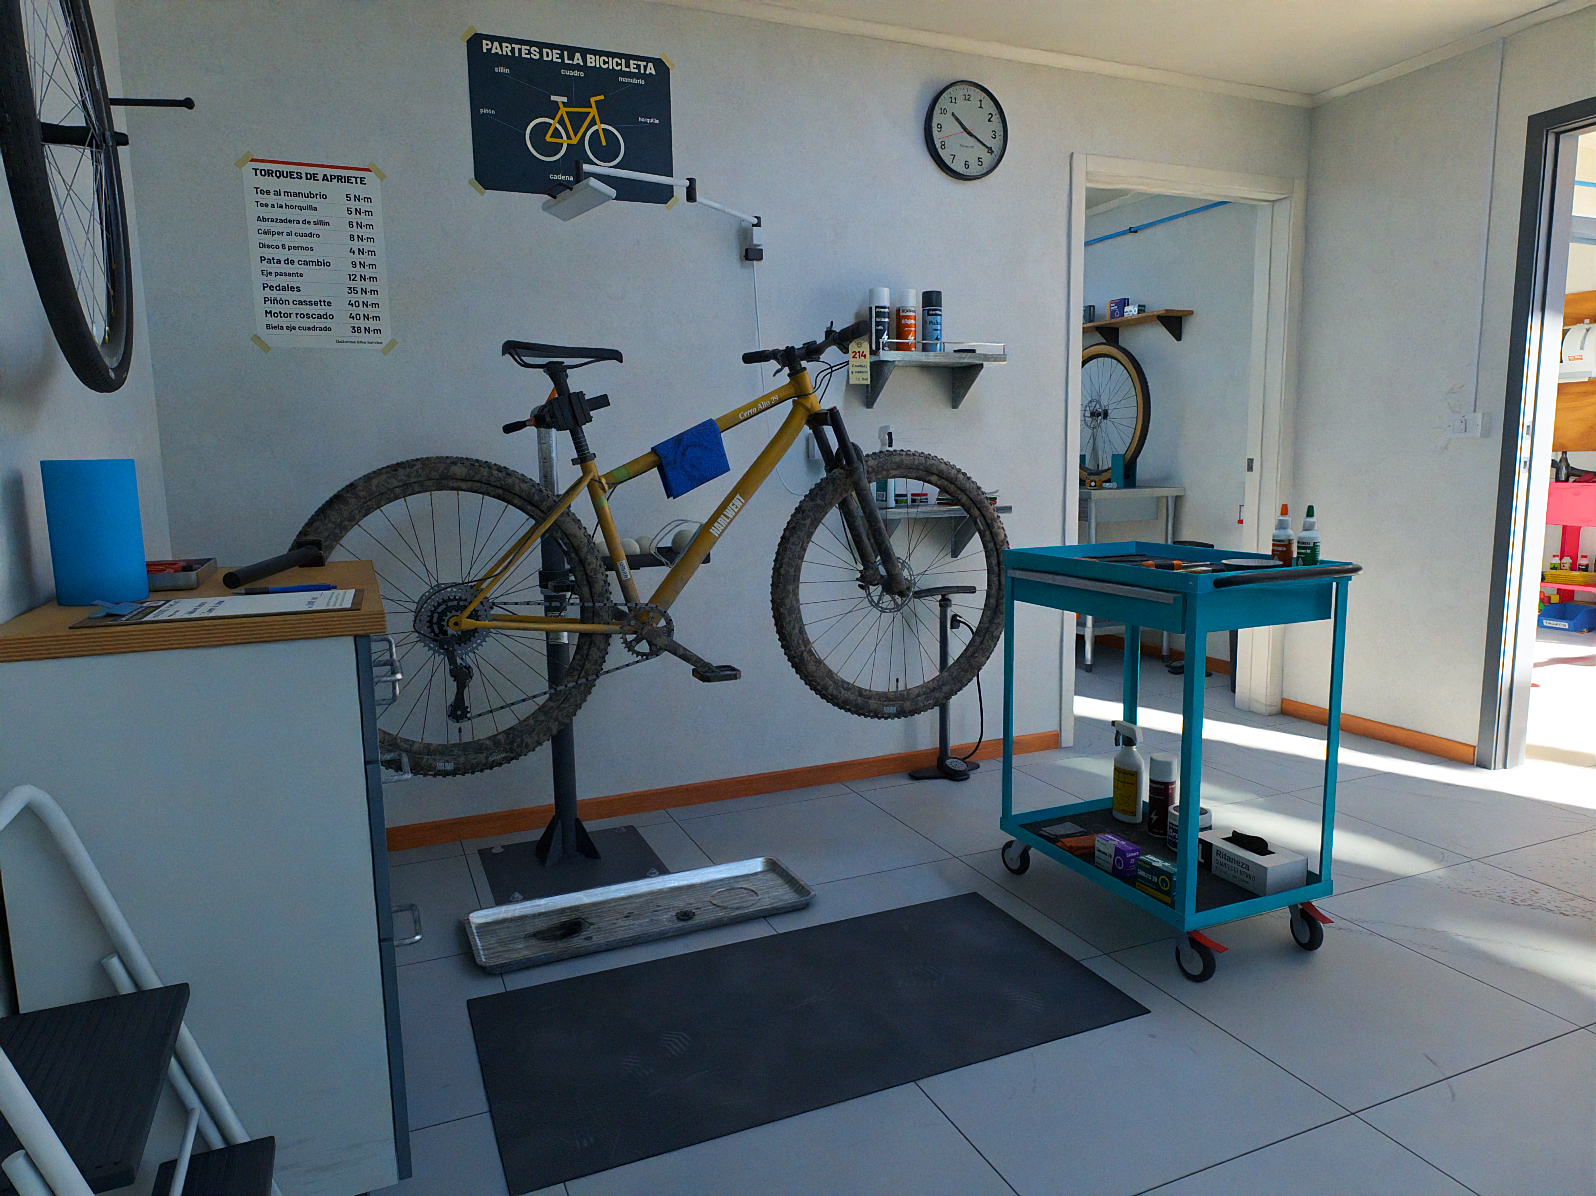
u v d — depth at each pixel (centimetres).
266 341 265.2
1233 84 374.3
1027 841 256.8
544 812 308.5
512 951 231.0
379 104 268.7
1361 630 390.5
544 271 290.2
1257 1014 200.6
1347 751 372.5
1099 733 401.9
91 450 188.6
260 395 266.3
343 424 274.8
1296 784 337.0
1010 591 256.3
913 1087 179.4
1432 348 357.2
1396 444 372.0
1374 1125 167.3
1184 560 254.7
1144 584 212.2
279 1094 136.8
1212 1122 168.7
